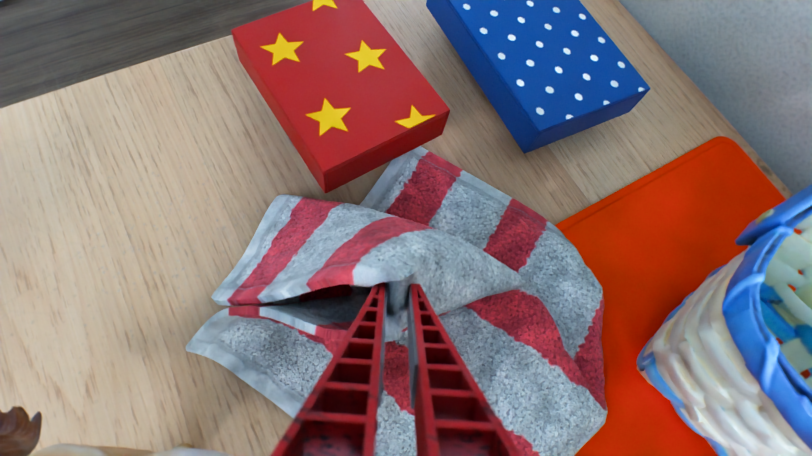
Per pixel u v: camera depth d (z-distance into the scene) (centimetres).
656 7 41.1
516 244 29.5
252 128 31.8
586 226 31.7
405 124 26.9
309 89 27.1
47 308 25.5
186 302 26.6
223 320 23.8
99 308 25.8
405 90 28.0
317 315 20.5
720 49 37.7
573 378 23.6
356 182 31.1
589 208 32.3
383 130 26.6
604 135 35.4
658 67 39.3
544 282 28.1
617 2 42.0
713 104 40.3
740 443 21.2
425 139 29.4
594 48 32.2
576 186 33.2
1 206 27.4
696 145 36.2
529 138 29.9
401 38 36.8
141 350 25.2
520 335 25.0
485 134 34.0
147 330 25.7
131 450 15.3
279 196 28.5
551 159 33.9
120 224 27.9
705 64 39.4
